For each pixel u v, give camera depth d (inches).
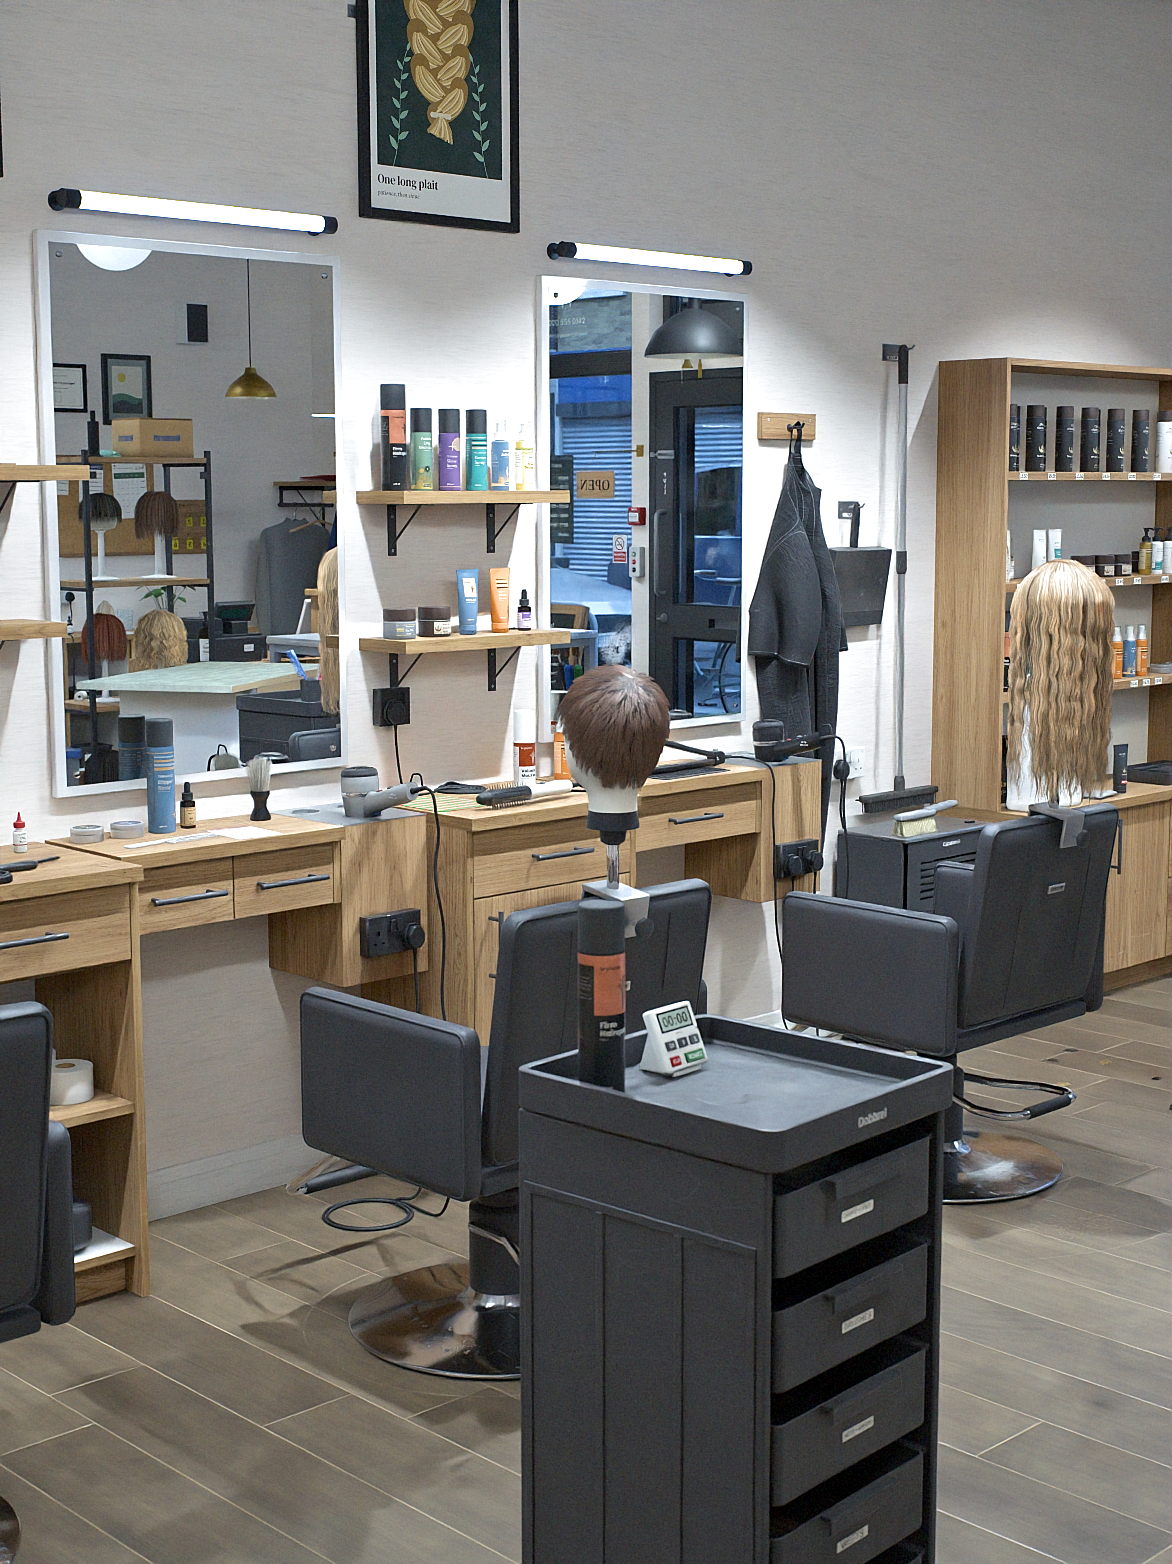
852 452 236.10
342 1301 162.81
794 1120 97.94
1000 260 251.53
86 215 168.49
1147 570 266.84
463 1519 128.30
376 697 192.37
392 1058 146.34
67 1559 123.64
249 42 177.38
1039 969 185.49
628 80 207.48
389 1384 147.69
